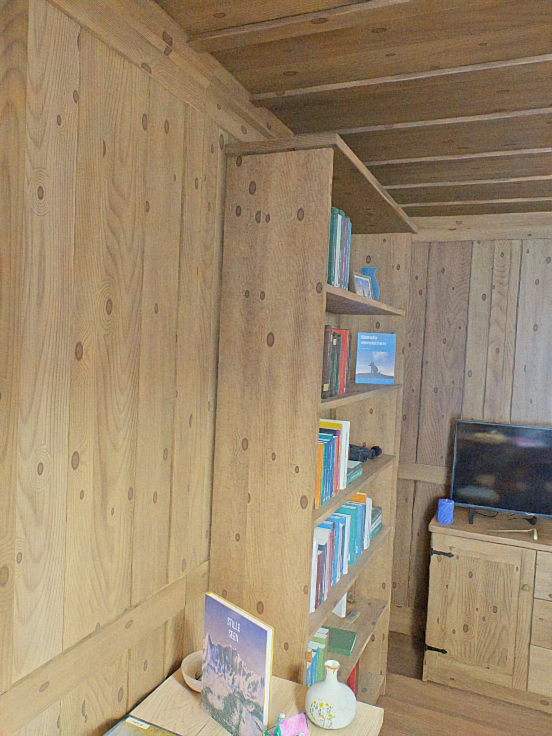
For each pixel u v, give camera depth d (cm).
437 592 269.2
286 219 152.5
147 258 131.3
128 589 132.9
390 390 235.3
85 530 118.2
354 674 234.9
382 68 144.3
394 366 255.9
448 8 114.8
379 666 262.6
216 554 164.0
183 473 149.6
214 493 163.6
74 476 114.3
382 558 260.6
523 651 255.1
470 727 242.9
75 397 113.1
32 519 104.9
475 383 302.0
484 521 279.0
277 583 156.6
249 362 158.1
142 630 136.9
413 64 141.5
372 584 262.8
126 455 129.0
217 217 159.0
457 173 227.4
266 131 179.0
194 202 146.1
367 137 192.7
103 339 119.5
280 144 150.5
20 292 97.9
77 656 116.7
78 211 110.6
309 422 151.6
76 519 115.6
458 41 129.9
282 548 155.8
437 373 309.5
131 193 124.7
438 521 275.1
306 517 152.7
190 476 152.9
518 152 197.1
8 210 94.6
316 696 130.2
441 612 269.6
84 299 113.6
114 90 117.7
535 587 252.4
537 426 271.0
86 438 116.7
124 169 122.1
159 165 133.2
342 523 199.8
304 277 151.0
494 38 128.0
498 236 294.4
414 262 312.6
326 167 147.8
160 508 142.6
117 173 120.2
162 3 120.6
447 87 153.0
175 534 148.0
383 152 206.9
